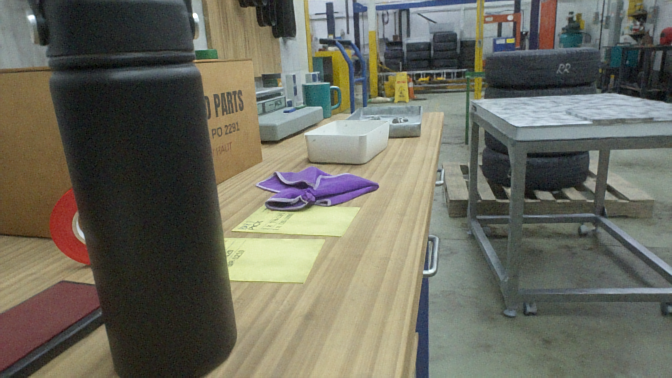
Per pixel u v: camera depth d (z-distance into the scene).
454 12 14.053
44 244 0.469
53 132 0.437
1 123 0.452
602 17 11.663
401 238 0.434
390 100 9.576
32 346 0.278
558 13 13.419
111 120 0.208
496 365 1.574
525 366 1.562
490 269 2.249
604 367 1.536
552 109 1.957
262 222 0.493
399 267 0.376
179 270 0.237
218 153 0.652
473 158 2.518
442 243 2.578
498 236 2.629
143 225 0.224
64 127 0.216
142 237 0.225
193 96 0.232
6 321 0.308
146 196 0.221
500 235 2.642
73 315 0.310
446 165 3.790
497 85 3.027
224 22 1.521
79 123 0.210
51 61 0.210
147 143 0.216
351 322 0.304
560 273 2.172
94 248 0.232
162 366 0.246
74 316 0.309
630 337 1.682
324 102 1.248
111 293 0.236
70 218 0.392
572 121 1.641
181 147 0.227
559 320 1.808
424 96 10.499
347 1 13.764
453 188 3.164
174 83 0.220
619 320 1.787
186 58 0.228
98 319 0.313
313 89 1.231
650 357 1.572
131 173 0.216
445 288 2.095
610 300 1.780
